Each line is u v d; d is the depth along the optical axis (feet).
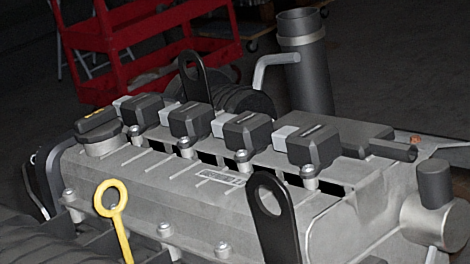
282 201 2.437
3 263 2.663
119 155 3.348
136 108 3.401
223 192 2.845
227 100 3.927
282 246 2.522
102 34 13.397
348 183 2.688
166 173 3.099
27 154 14.461
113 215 2.903
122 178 3.217
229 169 3.075
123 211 3.284
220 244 2.832
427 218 2.741
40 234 2.809
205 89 3.752
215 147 3.169
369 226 2.746
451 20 16.206
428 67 14.227
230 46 14.948
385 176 2.764
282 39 3.955
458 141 3.312
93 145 3.373
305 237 2.563
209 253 2.880
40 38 18.061
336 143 2.802
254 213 2.557
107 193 3.318
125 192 2.919
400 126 12.333
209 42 15.673
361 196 2.699
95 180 3.354
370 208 2.737
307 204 2.662
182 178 3.031
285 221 2.464
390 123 12.501
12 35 17.786
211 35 17.811
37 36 18.162
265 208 2.531
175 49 15.866
